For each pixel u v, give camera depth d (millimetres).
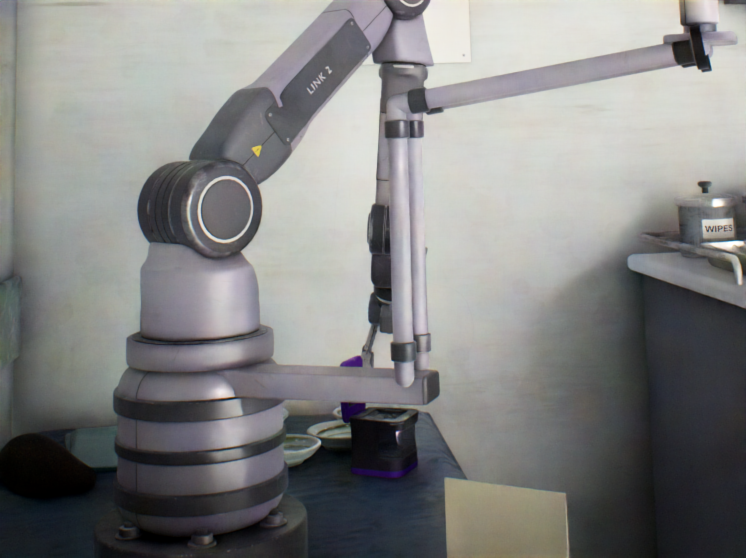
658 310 1744
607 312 1839
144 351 1066
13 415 1718
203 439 1036
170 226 1095
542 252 1840
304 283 1792
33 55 1791
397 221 1009
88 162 1779
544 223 1847
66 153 1777
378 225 1286
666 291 1707
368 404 1677
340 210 1813
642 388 1830
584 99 1881
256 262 1788
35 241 1755
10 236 1727
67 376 1734
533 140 1862
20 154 1769
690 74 1907
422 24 1343
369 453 1388
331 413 1726
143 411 1044
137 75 1805
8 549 1165
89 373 1738
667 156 1884
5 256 1693
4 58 1707
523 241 1839
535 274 1834
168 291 1077
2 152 1685
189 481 1030
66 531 1215
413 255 1047
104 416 1733
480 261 1827
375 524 1213
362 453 1392
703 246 1605
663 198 1874
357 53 1264
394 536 1174
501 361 1810
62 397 1730
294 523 1076
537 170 1857
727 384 1479
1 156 1679
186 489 1029
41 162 1771
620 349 1834
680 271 1585
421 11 1330
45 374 1731
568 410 1812
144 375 1067
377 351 1791
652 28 1910
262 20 1838
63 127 1782
